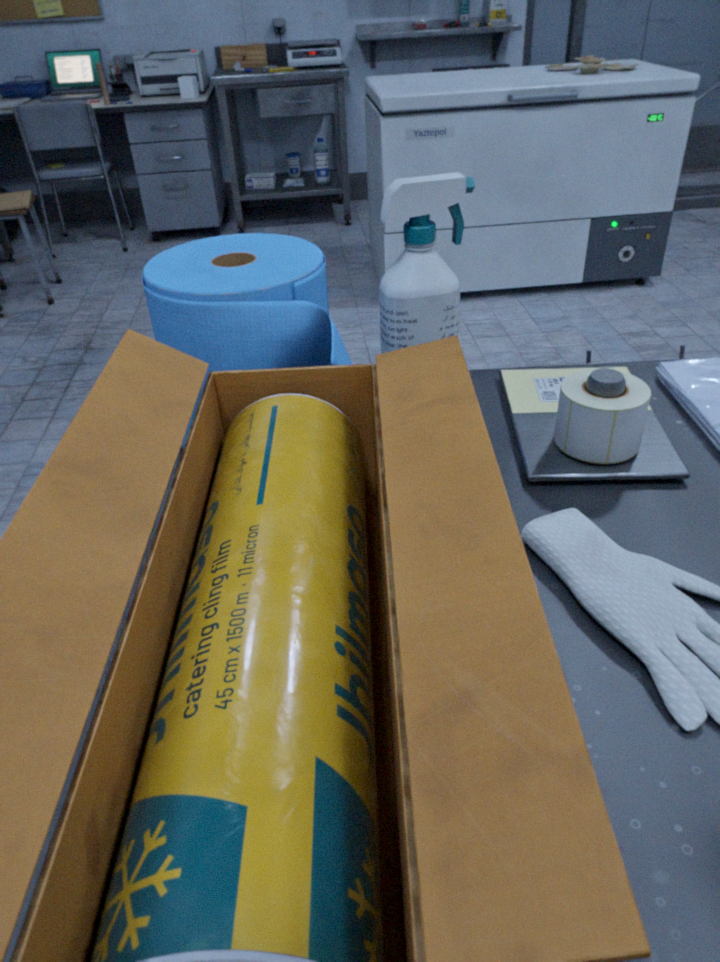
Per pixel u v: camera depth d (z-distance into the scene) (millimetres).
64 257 4202
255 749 346
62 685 343
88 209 4823
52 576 387
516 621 356
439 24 4410
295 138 4699
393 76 3337
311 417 610
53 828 459
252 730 354
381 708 517
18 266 4103
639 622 549
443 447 495
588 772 286
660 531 668
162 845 316
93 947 327
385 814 452
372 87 3107
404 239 774
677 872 420
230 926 282
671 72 3001
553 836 270
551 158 3041
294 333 686
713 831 438
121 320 3377
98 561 410
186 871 301
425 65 4533
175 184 4160
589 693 524
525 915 251
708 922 398
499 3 4277
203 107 4012
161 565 459
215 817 319
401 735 330
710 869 420
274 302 674
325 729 369
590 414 707
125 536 435
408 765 318
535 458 752
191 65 4032
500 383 917
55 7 4172
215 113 4573
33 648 350
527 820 277
